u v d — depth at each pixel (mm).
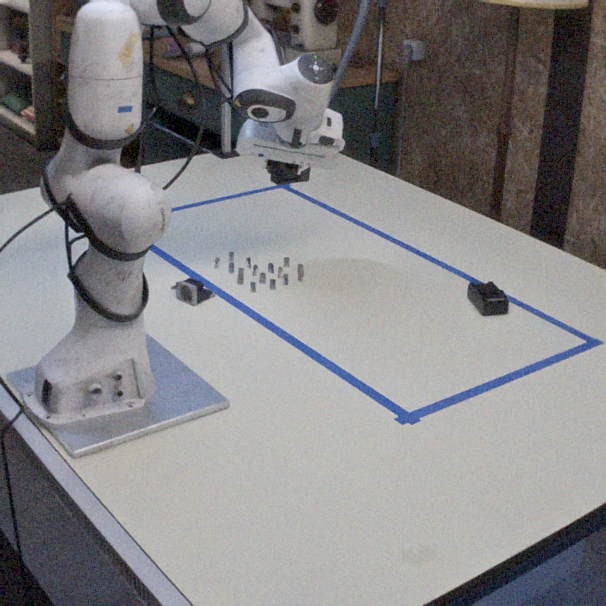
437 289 2073
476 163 3275
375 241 2295
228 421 1602
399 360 1798
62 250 2199
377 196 2568
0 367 1729
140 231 1424
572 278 2148
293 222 2386
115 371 1567
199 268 2131
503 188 3201
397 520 1386
